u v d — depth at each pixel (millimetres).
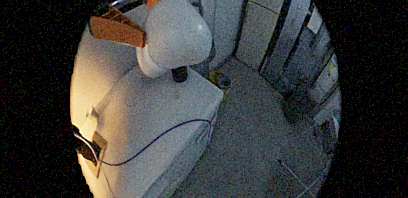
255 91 1577
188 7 68
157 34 68
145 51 84
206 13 835
